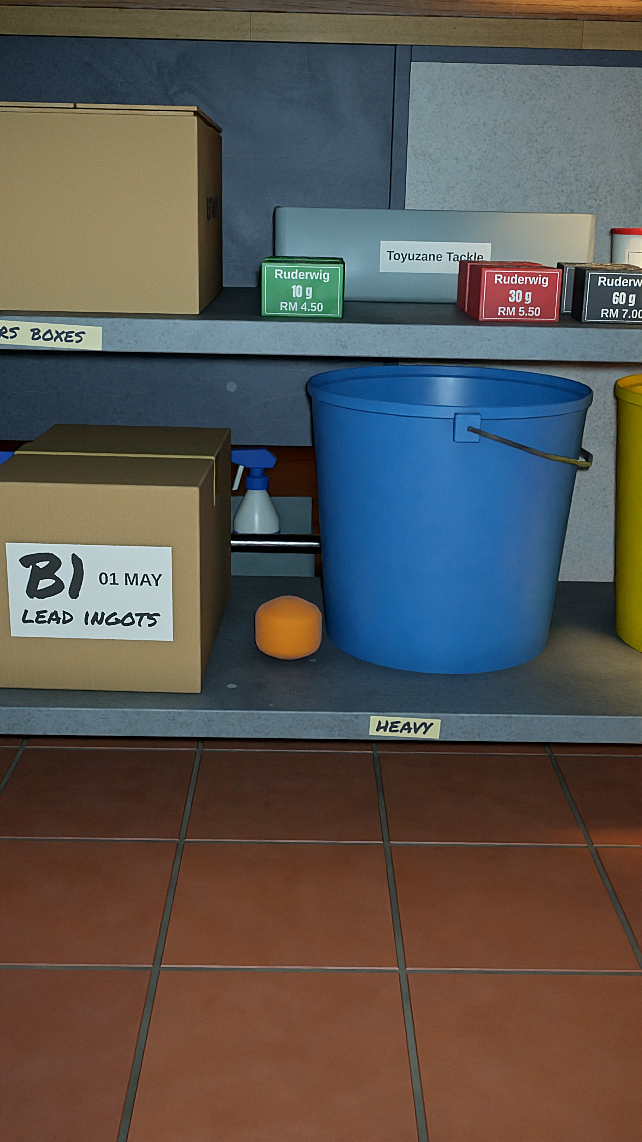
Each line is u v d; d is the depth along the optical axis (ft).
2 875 3.550
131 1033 2.890
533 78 4.481
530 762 4.354
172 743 4.441
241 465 5.842
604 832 3.877
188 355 4.799
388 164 4.591
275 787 4.125
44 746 4.393
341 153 4.577
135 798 4.026
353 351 3.229
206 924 3.333
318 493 4.032
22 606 3.559
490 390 4.376
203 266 3.464
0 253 3.287
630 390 4.251
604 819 3.960
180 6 4.391
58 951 3.198
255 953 3.209
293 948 3.234
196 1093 2.699
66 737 4.470
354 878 3.577
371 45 4.464
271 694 3.662
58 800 4.001
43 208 3.253
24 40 4.443
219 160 4.016
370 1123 2.623
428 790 4.128
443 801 4.054
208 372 4.820
